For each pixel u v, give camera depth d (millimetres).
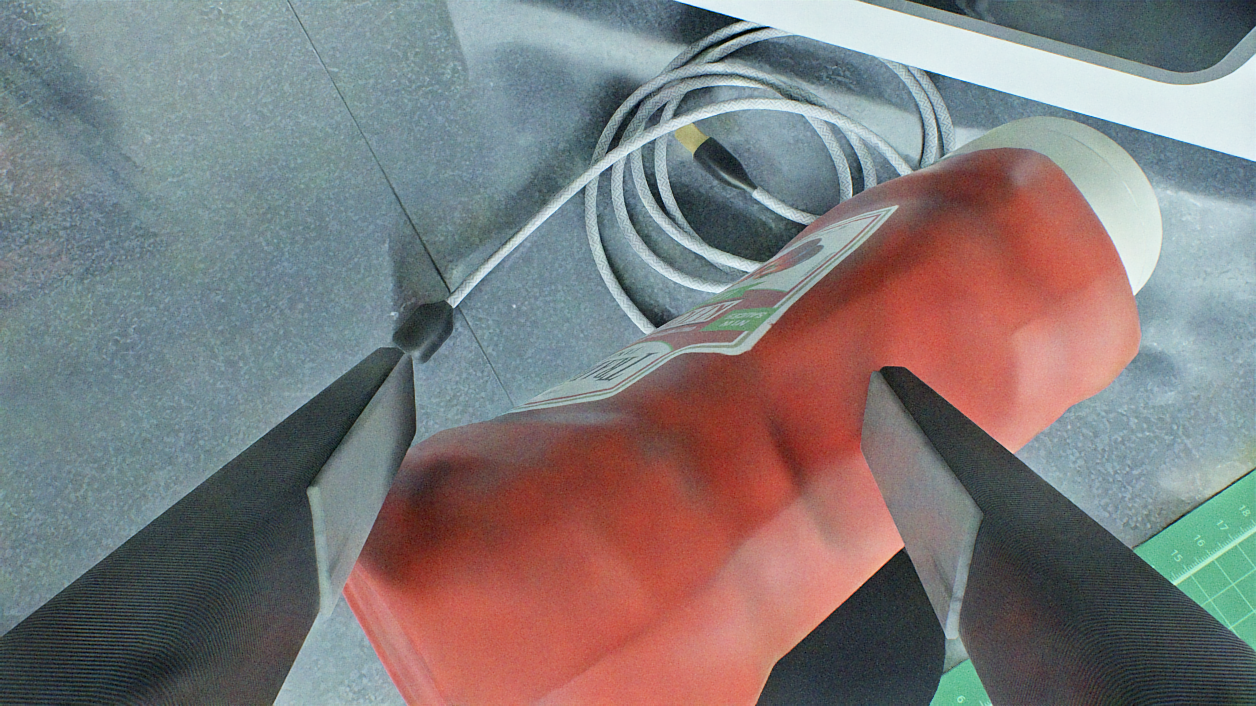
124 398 328
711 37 366
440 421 322
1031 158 149
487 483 102
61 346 335
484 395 324
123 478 318
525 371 327
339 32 378
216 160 359
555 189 351
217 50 376
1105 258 141
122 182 357
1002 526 79
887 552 121
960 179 150
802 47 369
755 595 106
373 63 372
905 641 285
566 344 330
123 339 335
